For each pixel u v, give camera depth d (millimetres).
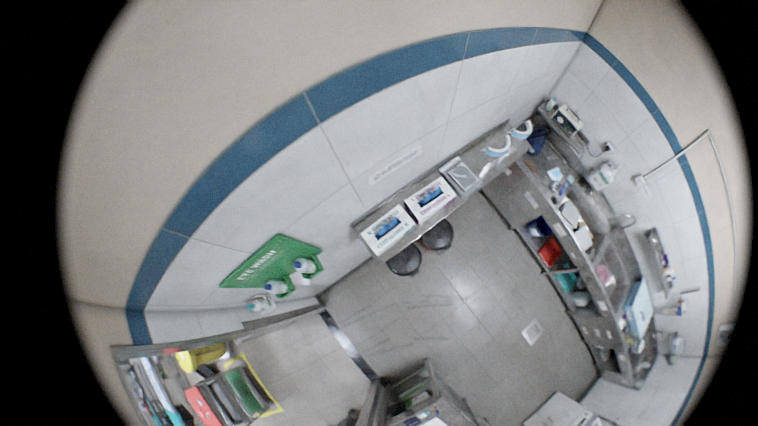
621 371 1016
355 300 2051
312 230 787
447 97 613
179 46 80
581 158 1410
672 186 572
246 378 1511
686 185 423
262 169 382
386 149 667
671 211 631
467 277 2121
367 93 412
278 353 1817
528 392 1636
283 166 424
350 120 453
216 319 630
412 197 1005
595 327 1413
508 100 941
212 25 99
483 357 1843
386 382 1770
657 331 774
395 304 2043
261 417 1437
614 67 631
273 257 694
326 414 1587
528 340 1869
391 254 995
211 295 560
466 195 1084
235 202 385
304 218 674
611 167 1082
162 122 133
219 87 184
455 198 1079
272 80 248
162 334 276
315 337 1911
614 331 1117
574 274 1857
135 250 174
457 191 1090
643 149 751
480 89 683
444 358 1857
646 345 897
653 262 917
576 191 1538
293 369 1766
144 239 194
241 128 274
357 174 680
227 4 89
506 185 1837
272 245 626
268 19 154
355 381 1765
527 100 1134
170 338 305
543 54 672
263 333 1393
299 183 514
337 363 1827
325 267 1344
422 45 366
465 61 490
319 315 1990
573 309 1793
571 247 1417
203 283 474
